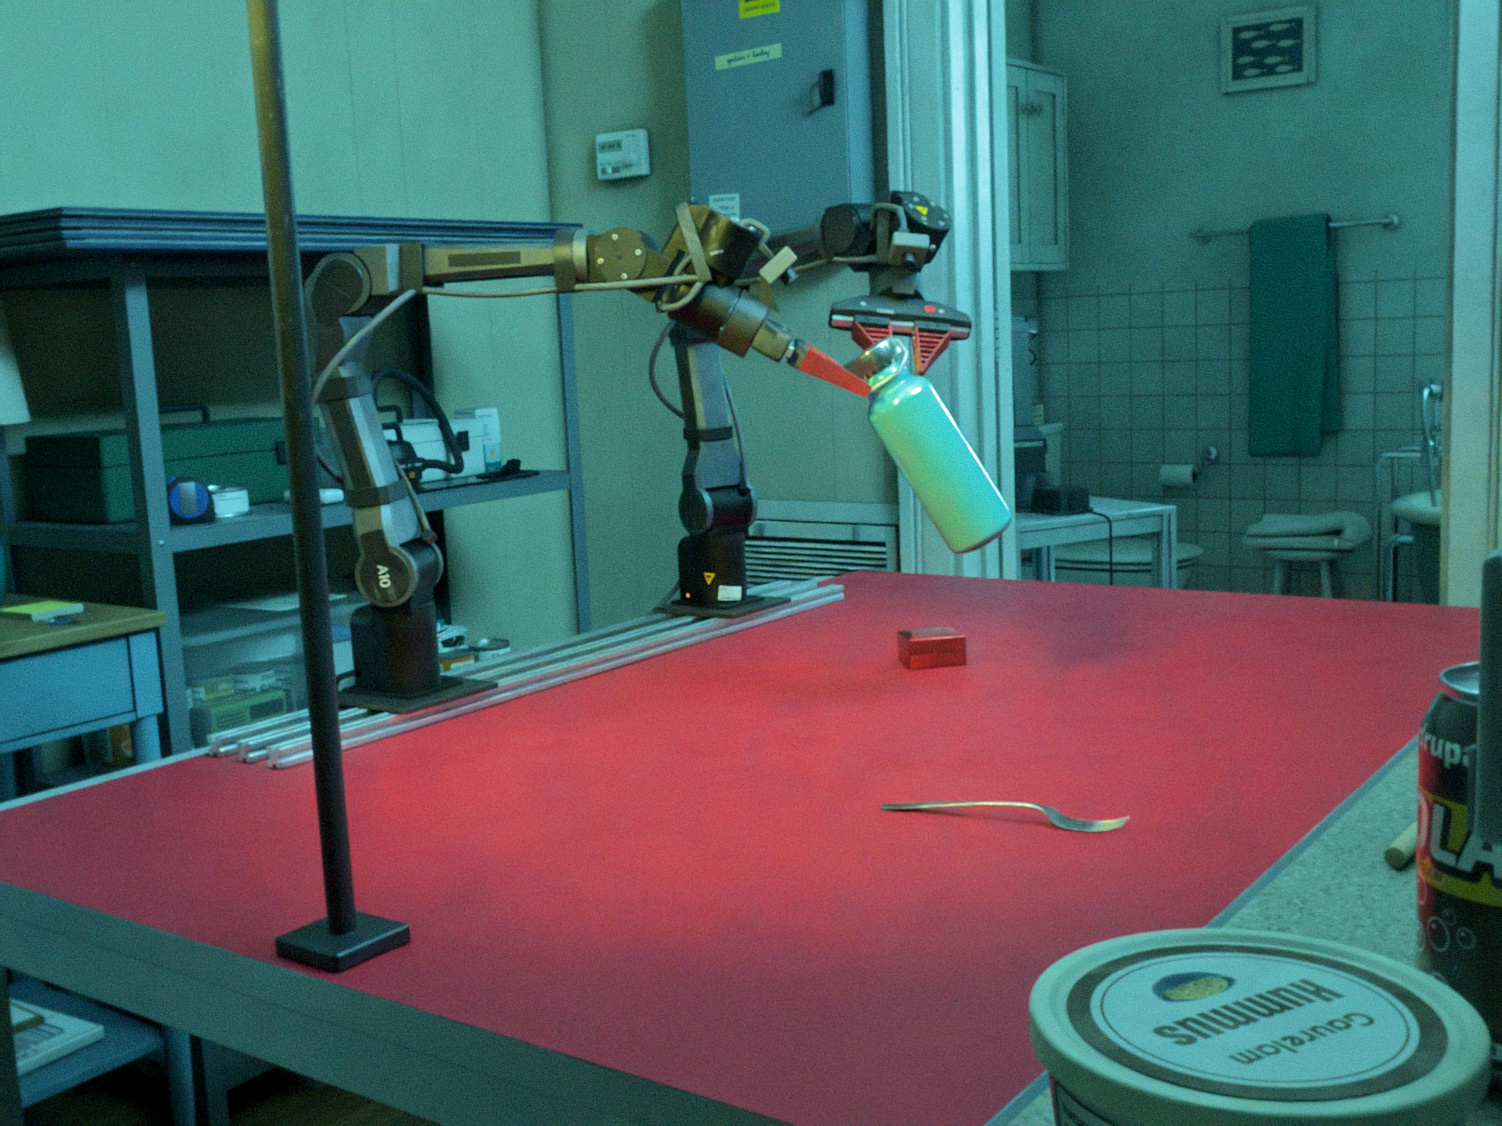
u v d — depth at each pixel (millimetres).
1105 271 5177
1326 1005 409
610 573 3485
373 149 3039
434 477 2831
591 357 3426
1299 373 4737
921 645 1740
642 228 3294
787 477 3174
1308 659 1705
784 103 2943
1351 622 1888
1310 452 4716
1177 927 989
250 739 1489
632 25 3233
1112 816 1210
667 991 928
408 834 1246
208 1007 1064
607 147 3286
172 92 2689
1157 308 5094
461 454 2826
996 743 1430
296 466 963
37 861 1221
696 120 3064
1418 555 4196
